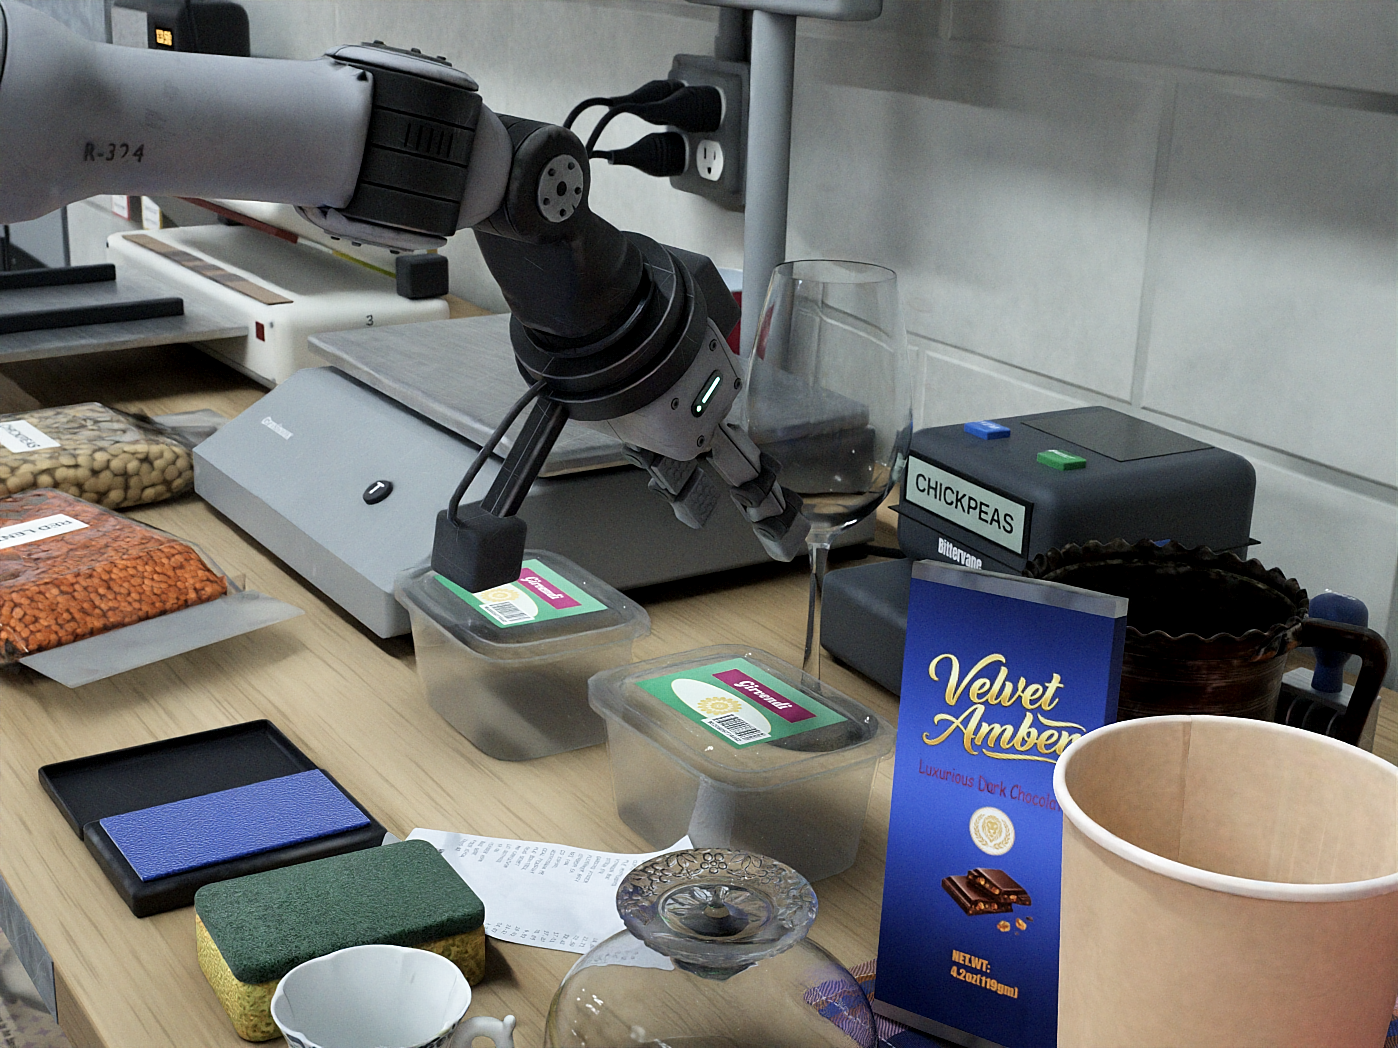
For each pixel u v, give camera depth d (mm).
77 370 1558
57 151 471
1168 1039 561
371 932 684
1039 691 642
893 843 685
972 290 1253
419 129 541
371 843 798
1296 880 637
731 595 1111
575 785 871
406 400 1135
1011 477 937
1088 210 1154
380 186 542
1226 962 543
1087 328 1170
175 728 915
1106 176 1137
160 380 1536
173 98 497
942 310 1281
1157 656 761
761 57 1195
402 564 1001
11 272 1581
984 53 1209
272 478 1140
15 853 795
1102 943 570
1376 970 552
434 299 1513
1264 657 765
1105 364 1161
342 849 791
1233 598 847
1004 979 660
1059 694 638
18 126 462
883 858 815
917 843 679
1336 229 1005
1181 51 1075
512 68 1731
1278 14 1015
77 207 2977
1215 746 638
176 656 999
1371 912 540
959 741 664
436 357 1202
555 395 655
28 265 3454
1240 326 1069
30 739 899
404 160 541
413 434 1108
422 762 889
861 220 1340
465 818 837
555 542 1037
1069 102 1154
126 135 489
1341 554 1034
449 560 650
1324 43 993
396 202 543
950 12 1230
